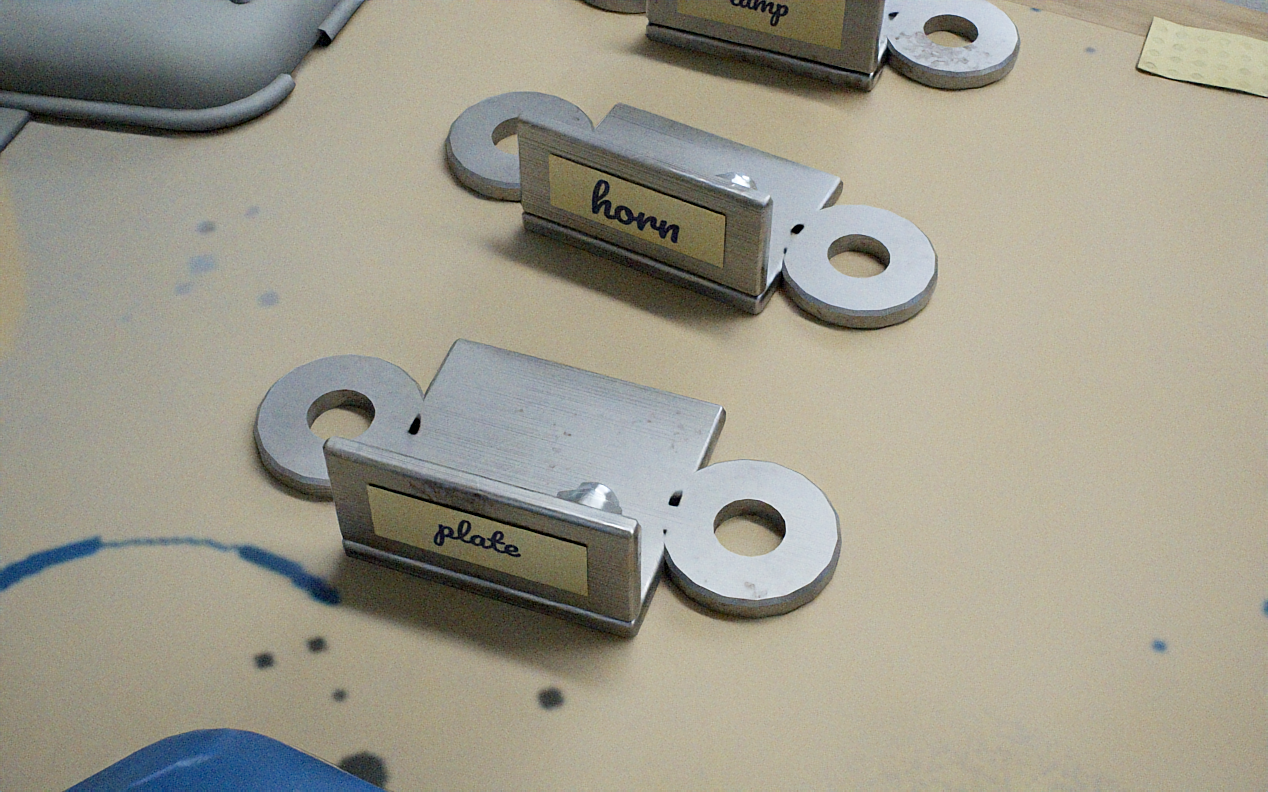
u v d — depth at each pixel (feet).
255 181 1.426
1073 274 1.351
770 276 1.325
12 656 1.118
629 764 1.066
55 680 1.106
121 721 1.086
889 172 1.431
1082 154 1.447
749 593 1.129
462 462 1.203
